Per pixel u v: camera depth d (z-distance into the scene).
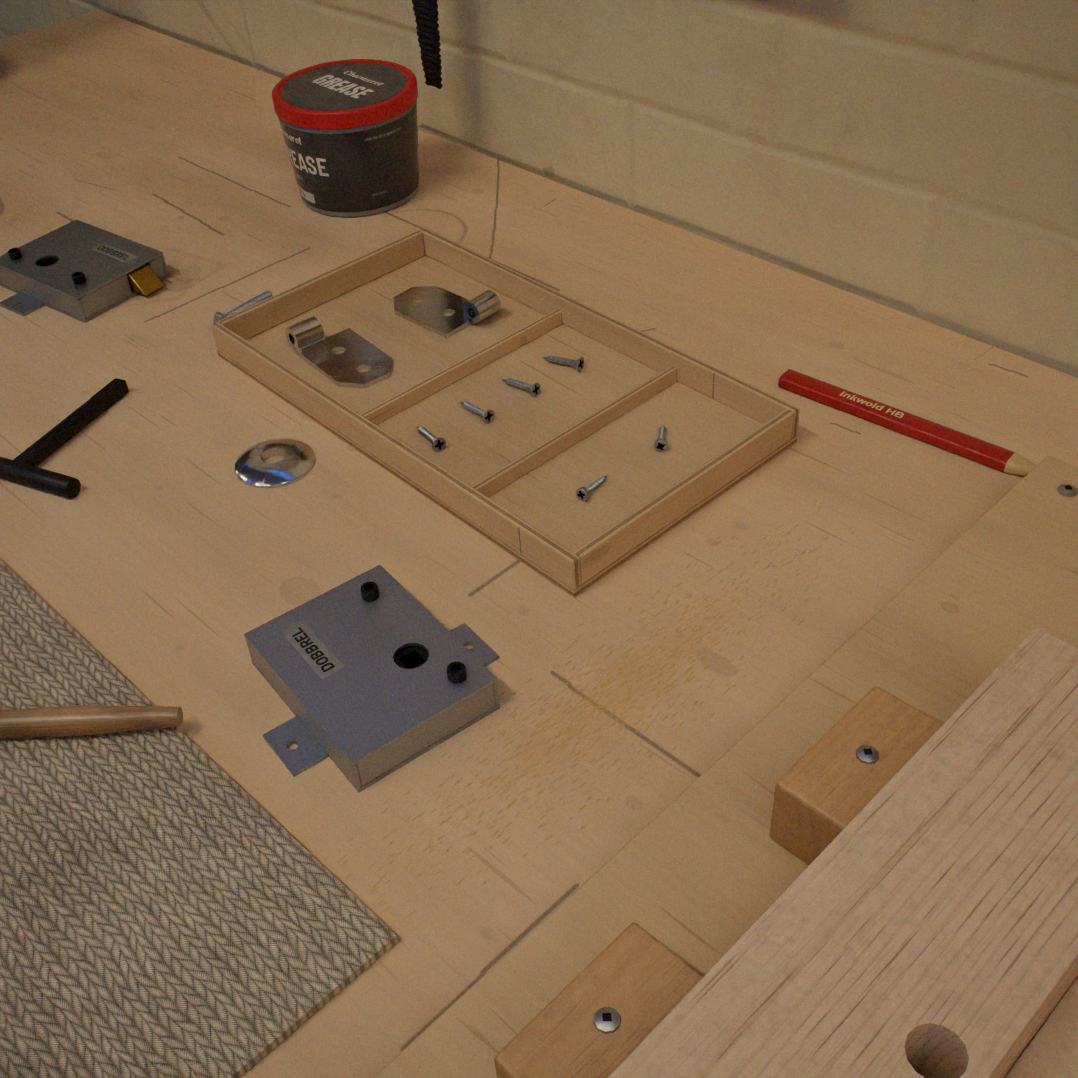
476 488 0.602
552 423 0.655
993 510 0.562
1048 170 0.629
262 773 0.493
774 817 0.425
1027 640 0.427
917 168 0.682
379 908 0.443
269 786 0.488
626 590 0.562
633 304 0.753
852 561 0.568
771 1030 0.326
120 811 0.477
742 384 0.643
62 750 0.502
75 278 0.771
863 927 0.347
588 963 0.403
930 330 0.712
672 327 0.730
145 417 0.690
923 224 0.697
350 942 0.429
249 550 0.598
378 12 0.947
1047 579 0.526
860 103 0.687
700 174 0.796
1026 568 0.532
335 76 0.859
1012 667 0.418
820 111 0.709
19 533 0.618
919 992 0.332
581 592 0.561
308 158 0.838
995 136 0.640
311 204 0.868
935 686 0.484
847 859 0.364
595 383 0.681
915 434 0.632
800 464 0.625
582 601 0.558
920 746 0.422
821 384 0.665
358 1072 0.398
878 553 0.571
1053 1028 0.346
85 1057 0.402
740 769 0.459
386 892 0.448
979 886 0.355
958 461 0.619
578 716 0.507
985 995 0.330
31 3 1.368
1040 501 0.565
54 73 1.117
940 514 0.590
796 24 0.692
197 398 0.701
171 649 0.549
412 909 0.442
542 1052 0.348
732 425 0.645
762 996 0.333
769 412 0.635
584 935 0.411
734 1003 0.332
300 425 0.675
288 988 0.417
